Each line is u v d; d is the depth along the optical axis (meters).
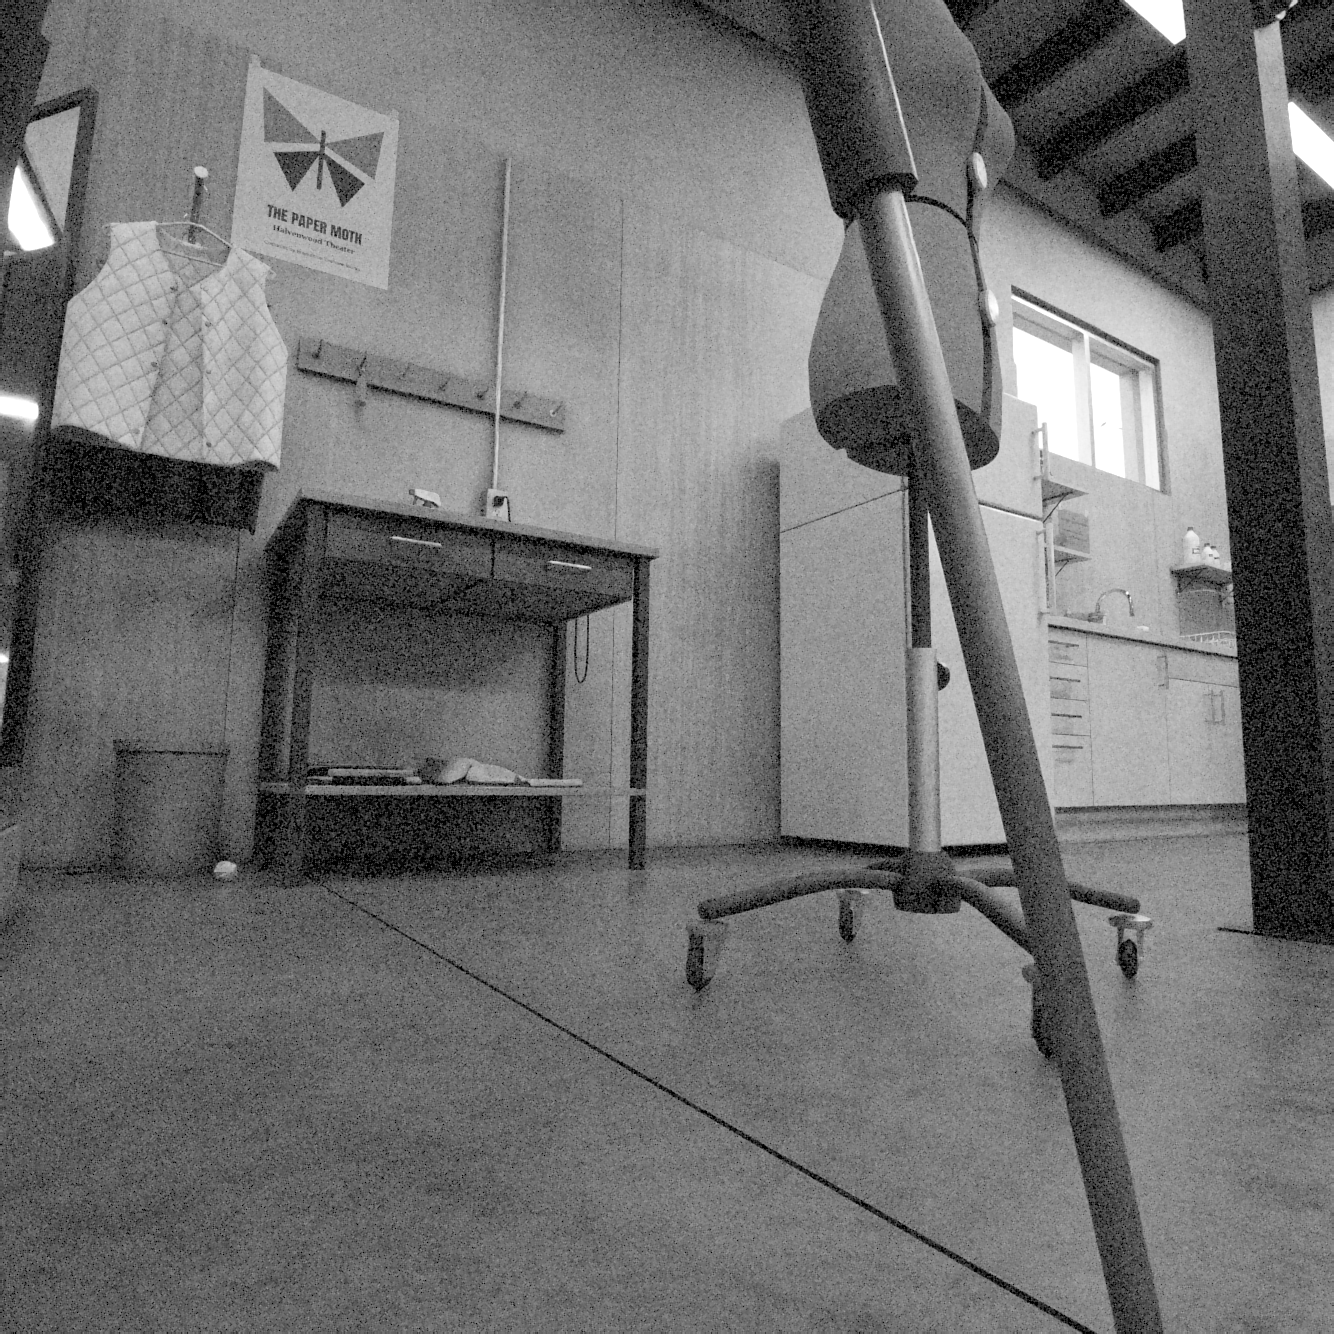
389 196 2.766
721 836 3.224
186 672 2.335
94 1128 0.589
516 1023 0.872
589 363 3.112
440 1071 0.725
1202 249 5.755
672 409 3.289
